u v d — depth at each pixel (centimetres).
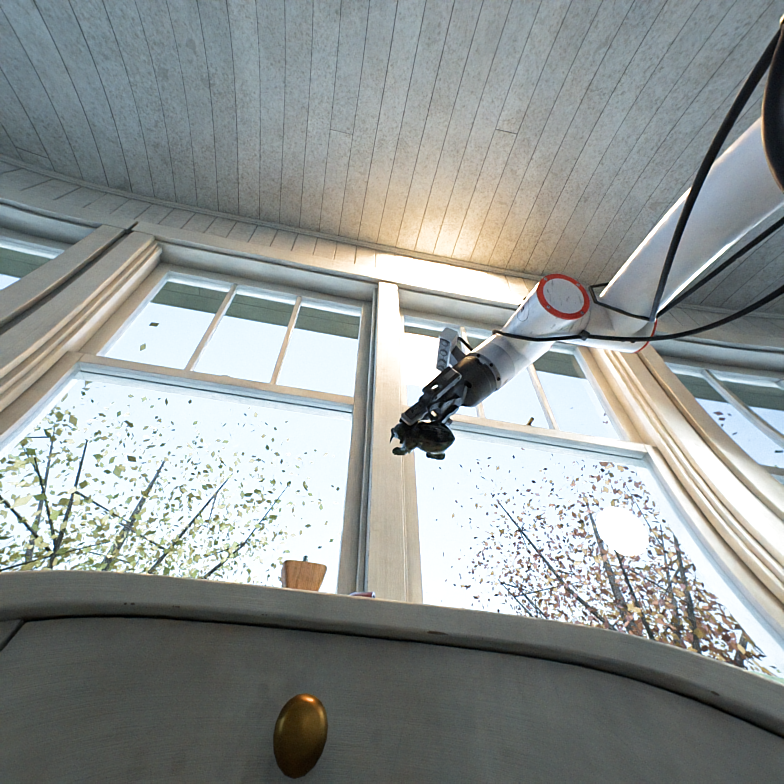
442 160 160.1
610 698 33.7
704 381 245.2
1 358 96.7
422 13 135.1
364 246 180.9
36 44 148.5
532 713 31.7
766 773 34.2
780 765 34.8
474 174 163.0
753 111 153.6
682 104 150.3
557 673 33.9
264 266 155.2
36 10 144.4
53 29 145.8
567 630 34.9
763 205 48.2
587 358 162.6
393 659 32.2
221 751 27.4
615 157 158.5
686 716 34.6
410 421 61.9
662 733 33.4
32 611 30.3
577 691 33.4
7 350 98.7
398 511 86.3
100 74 149.7
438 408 67.3
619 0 135.9
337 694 30.0
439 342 72.1
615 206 169.5
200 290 216.3
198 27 140.0
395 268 172.0
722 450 121.4
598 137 154.4
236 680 29.6
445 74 143.4
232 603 31.5
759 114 154.3
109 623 30.8
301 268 156.9
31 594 30.3
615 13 137.1
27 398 96.7
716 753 33.8
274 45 140.7
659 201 168.3
